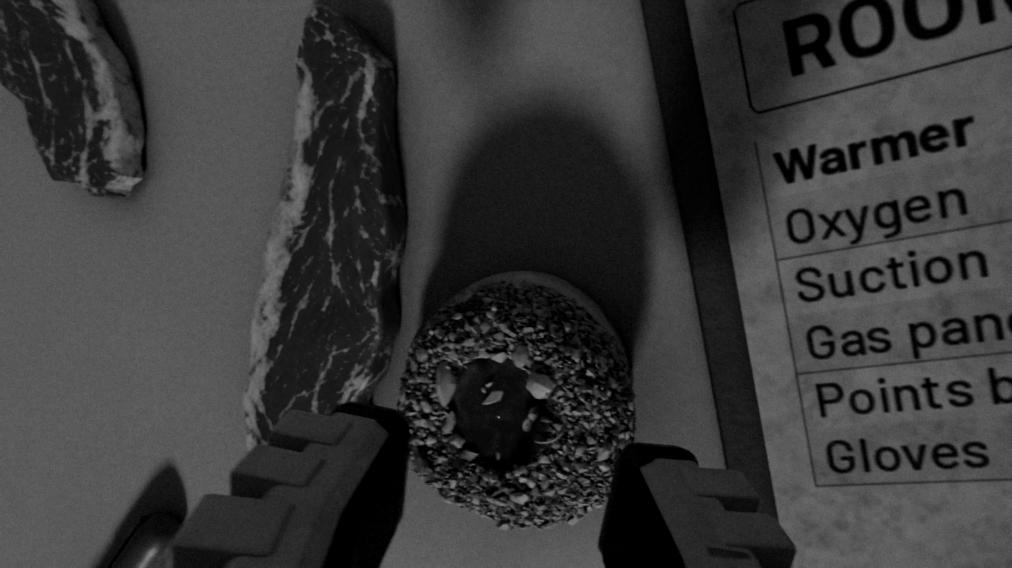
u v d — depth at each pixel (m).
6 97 0.220
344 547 0.075
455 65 0.154
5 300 0.233
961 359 0.117
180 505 0.209
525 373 0.126
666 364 0.142
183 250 0.196
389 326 0.162
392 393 0.171
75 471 0.228
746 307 0.130
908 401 0.121
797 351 0.127
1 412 0.242
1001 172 0.111
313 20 0.157
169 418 0.206
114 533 0.224
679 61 0.131
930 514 0.121
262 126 0.178
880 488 0.124
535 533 0.159
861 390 0.123
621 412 0.122
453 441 0.131
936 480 0.120
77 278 0.216
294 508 0.078
